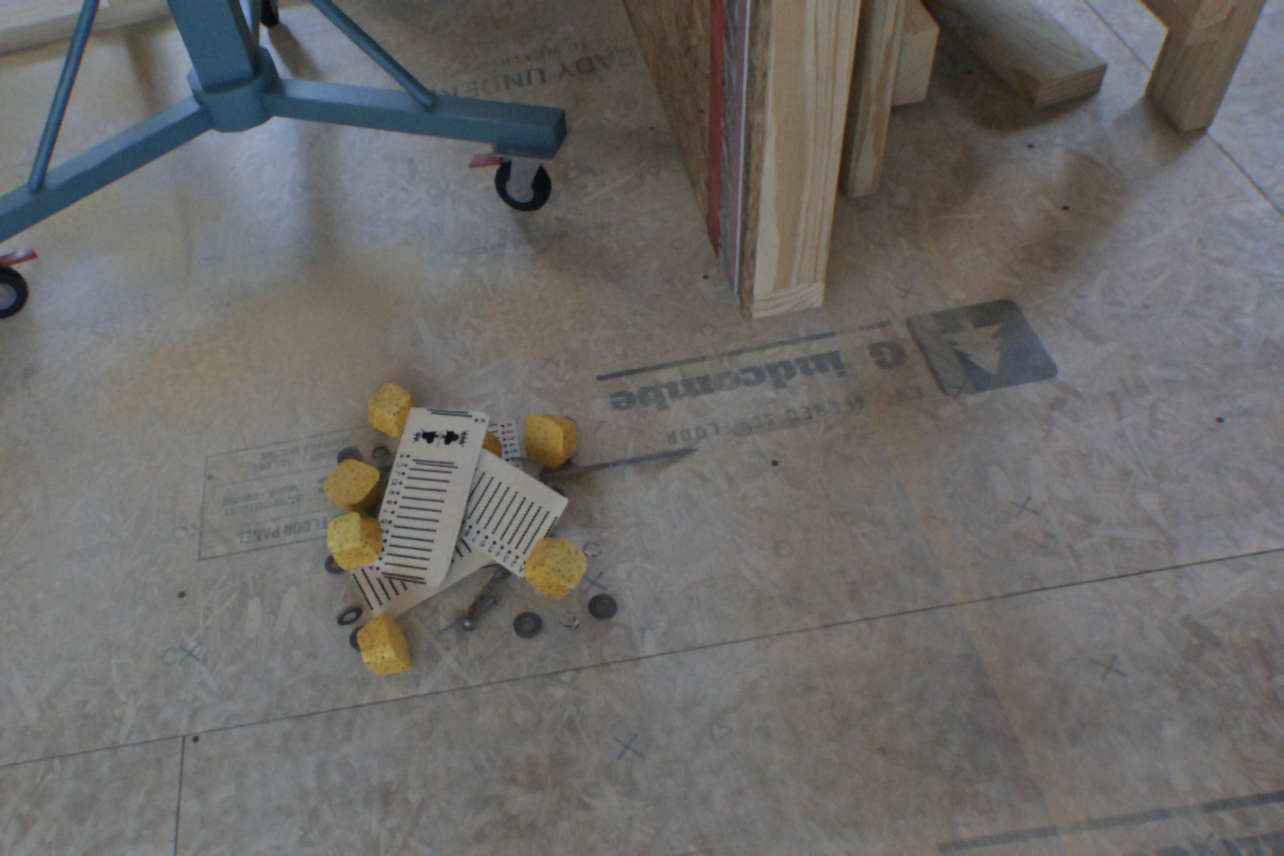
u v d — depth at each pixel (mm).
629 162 1394
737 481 1059
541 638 990
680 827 863
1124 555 939
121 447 1237
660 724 919
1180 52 1221
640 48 1542
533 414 1091
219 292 1376
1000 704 877
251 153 1560
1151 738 841
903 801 844
